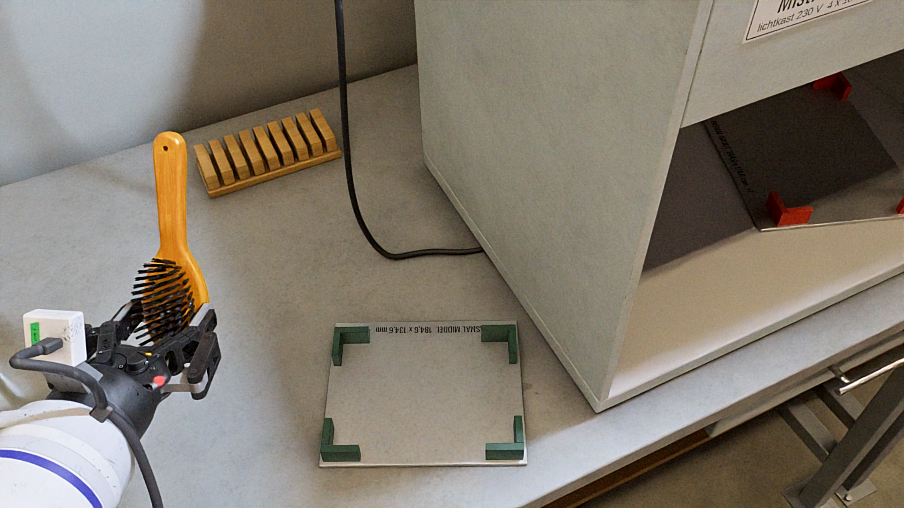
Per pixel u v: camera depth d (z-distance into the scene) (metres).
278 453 0.795
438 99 0.925
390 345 0.874
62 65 1.025
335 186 1.056
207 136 1.132
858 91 1.120
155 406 0.608
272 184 1.061
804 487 1.691
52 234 1.008
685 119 0.522
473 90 0.813
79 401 0.553
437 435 0.799
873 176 0.996
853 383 0.945
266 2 1.091
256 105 1.200
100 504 0.513
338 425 0.809
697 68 0.491
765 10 0.480
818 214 0.953
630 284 0.648
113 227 1.014
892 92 1.104
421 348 0.871
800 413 1.594
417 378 0.845
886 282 0.926
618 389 0.802
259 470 0.783
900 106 1.096
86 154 1.129
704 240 0.936
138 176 1.078
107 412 0.538
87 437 0.525
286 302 0.925
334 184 1.059
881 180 0.991
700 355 0.828
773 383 0.839
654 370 0.816
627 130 0.566
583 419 0.814
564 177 0.687
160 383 0.610
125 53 1.051
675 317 0.861
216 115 1.181
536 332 0.889
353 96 1.187
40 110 1.054
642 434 0.801
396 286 0.938
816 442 1.553
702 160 1.030
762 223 0.945
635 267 0.631
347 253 0.975
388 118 1.150
